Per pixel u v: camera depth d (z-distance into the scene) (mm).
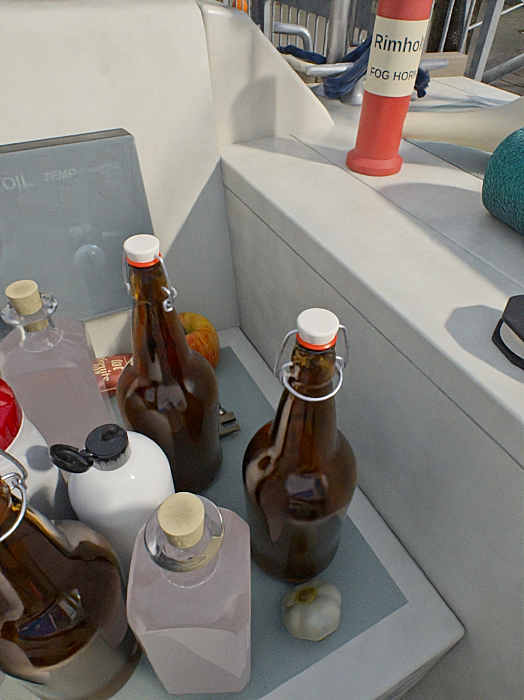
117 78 456
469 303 347
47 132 455
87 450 317
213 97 514
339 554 427
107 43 440
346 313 400
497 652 362
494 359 305
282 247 465
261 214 483
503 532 313
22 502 222
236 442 512
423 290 357
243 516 451
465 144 491
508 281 368
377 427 414
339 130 595
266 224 483
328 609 357
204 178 535
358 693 354
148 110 480
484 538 333
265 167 511
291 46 694
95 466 322
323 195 466
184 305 603
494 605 347
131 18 441
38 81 433
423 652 374
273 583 408
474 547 346
